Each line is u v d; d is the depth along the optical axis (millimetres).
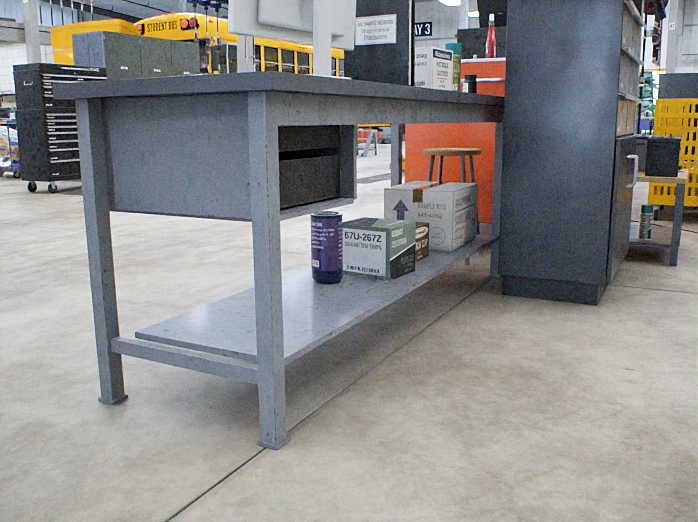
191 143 1694
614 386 2027
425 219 3032
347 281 2474
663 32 24899
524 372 2152
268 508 1402
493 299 3033
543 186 2908
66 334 2568
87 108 1752
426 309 2882
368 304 2163
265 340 1610
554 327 2615
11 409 1888
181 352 1781
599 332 2547
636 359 2254
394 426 1780
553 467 1557
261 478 1522
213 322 1980
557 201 2892
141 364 2247
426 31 29356
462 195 3080
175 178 1742
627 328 2591
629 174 3254
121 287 3301
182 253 4148
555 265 2948
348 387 2045
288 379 2111
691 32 24514
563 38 2753
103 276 1853
